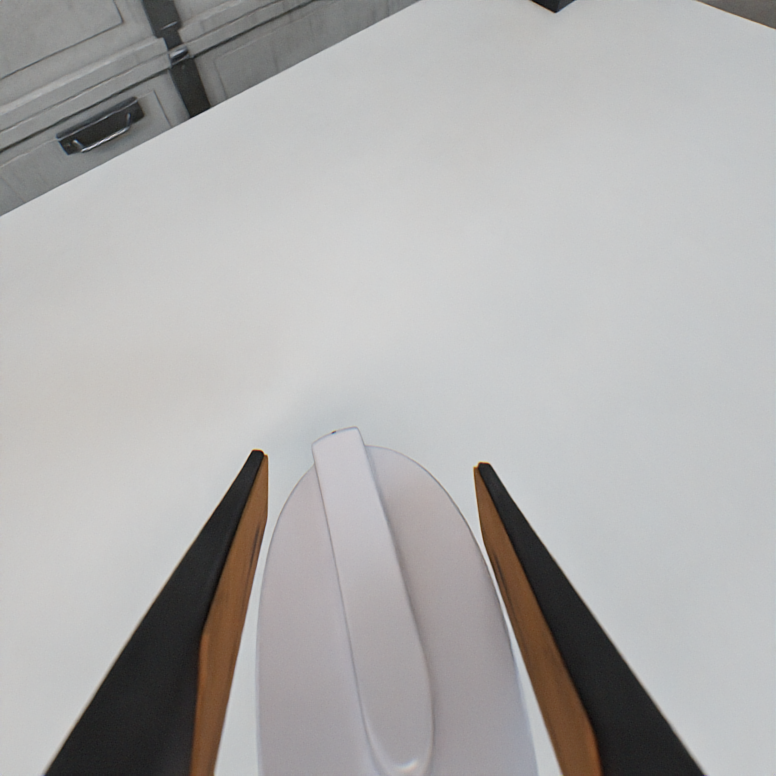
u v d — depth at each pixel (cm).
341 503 8.9
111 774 5.4
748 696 18.4
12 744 19.3
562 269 29.4
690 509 21.0
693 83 40.3
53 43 96.5
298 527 9.6
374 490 9.1
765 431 22.8
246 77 134.6
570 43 46.5
